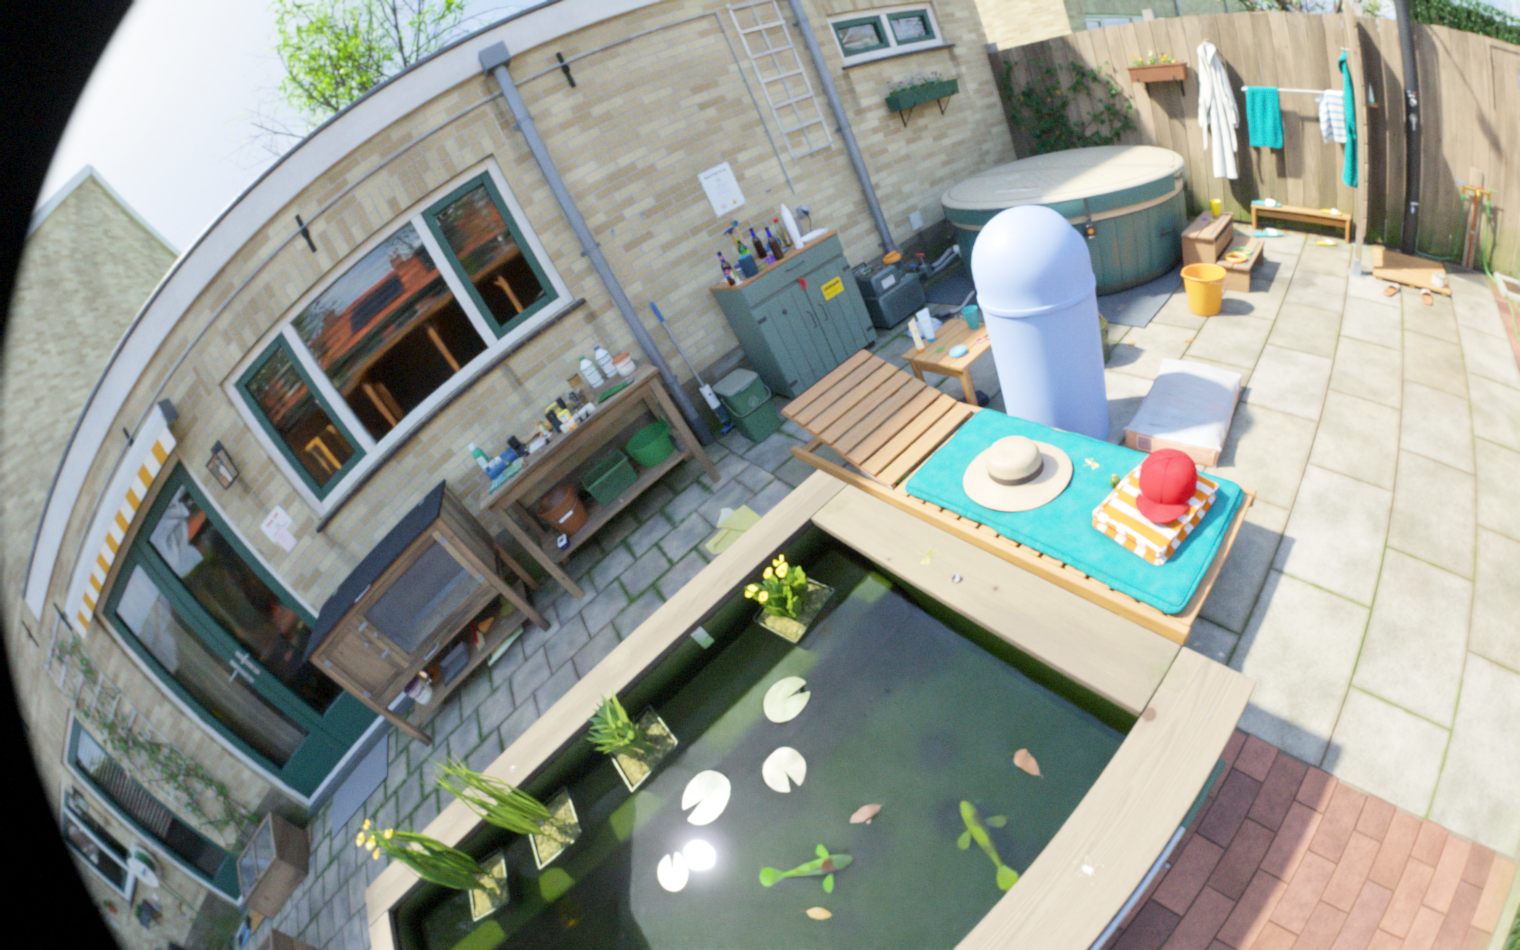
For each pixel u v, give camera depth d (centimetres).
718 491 297.5
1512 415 128.4
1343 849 78.5
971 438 200.5
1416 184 202.2
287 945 73.8
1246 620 138.9
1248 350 231.1
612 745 118.0
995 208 299.1
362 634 178.1
